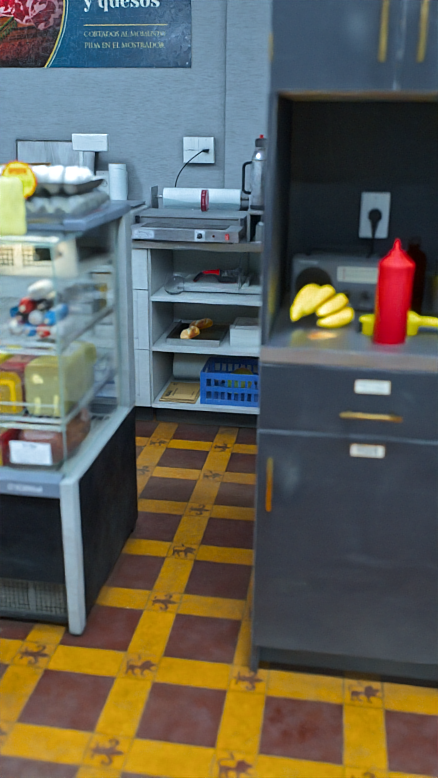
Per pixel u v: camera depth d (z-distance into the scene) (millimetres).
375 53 1493
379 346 1740
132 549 2630
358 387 1720
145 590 2401
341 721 1885
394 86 1507
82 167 2156
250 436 3587
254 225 3503
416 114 2053
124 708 1918
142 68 3682
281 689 1989
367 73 1507
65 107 3799
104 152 3842
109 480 2377
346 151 2112
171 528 2769
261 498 1852
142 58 3662
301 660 2074
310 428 1773
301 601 1931
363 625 1926
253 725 1869
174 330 3764
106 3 3606
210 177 3801
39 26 3687
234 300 3434
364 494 1806
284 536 1877
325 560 1881
